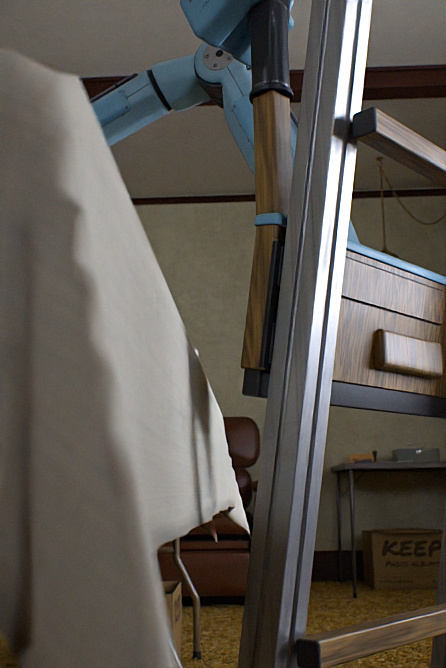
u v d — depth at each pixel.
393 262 1.030
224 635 3.199
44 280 0.271
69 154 0.286
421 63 3.870
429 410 1.125
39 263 0.275
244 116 1.241
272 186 0.880
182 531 0.617
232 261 5.429
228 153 4.865
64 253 0.268
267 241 0.868
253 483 4.009
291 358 0.832
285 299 0.842
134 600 0.219
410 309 1.064
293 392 0.818
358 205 5.470
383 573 4.510
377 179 5.314
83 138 0.310
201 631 3.311
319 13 0.863
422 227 5.420
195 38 3.624
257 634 0.812
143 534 0.227
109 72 3.905
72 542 0.237
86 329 0.256
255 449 4.773
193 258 5.445
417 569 4.513
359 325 0.983
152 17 3.458
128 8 3.391
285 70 0.912
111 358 0.254
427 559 4.524
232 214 5.495
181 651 2.747
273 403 0.834
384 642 0.872
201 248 5.456
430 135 4.663
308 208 0.844
